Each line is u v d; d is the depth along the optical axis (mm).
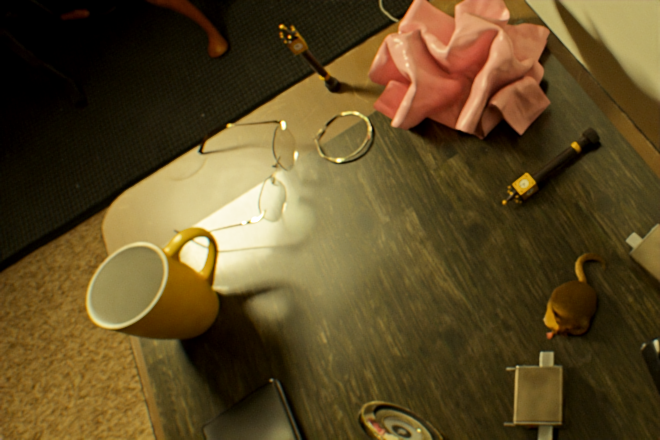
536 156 765
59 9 2264
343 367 696
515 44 827
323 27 1965
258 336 733
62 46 2171
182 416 708
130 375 1574
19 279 1774
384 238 757
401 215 766
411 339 695
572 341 660
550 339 665
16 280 1775
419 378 674
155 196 859
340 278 745
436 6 908
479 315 692
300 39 785
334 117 853
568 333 664
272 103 890
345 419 670
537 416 606
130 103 1985
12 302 1744
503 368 661
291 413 679
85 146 1942
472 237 735
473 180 768
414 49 772
